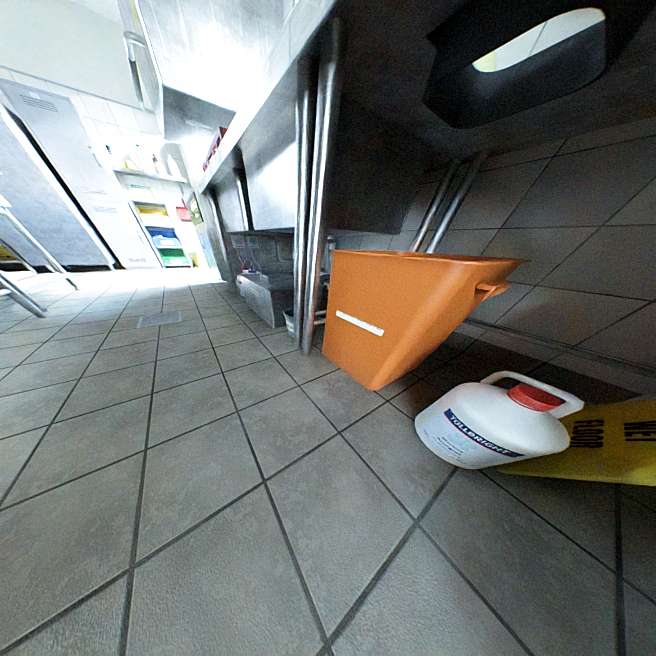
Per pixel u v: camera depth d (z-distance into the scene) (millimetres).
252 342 786
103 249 1995
